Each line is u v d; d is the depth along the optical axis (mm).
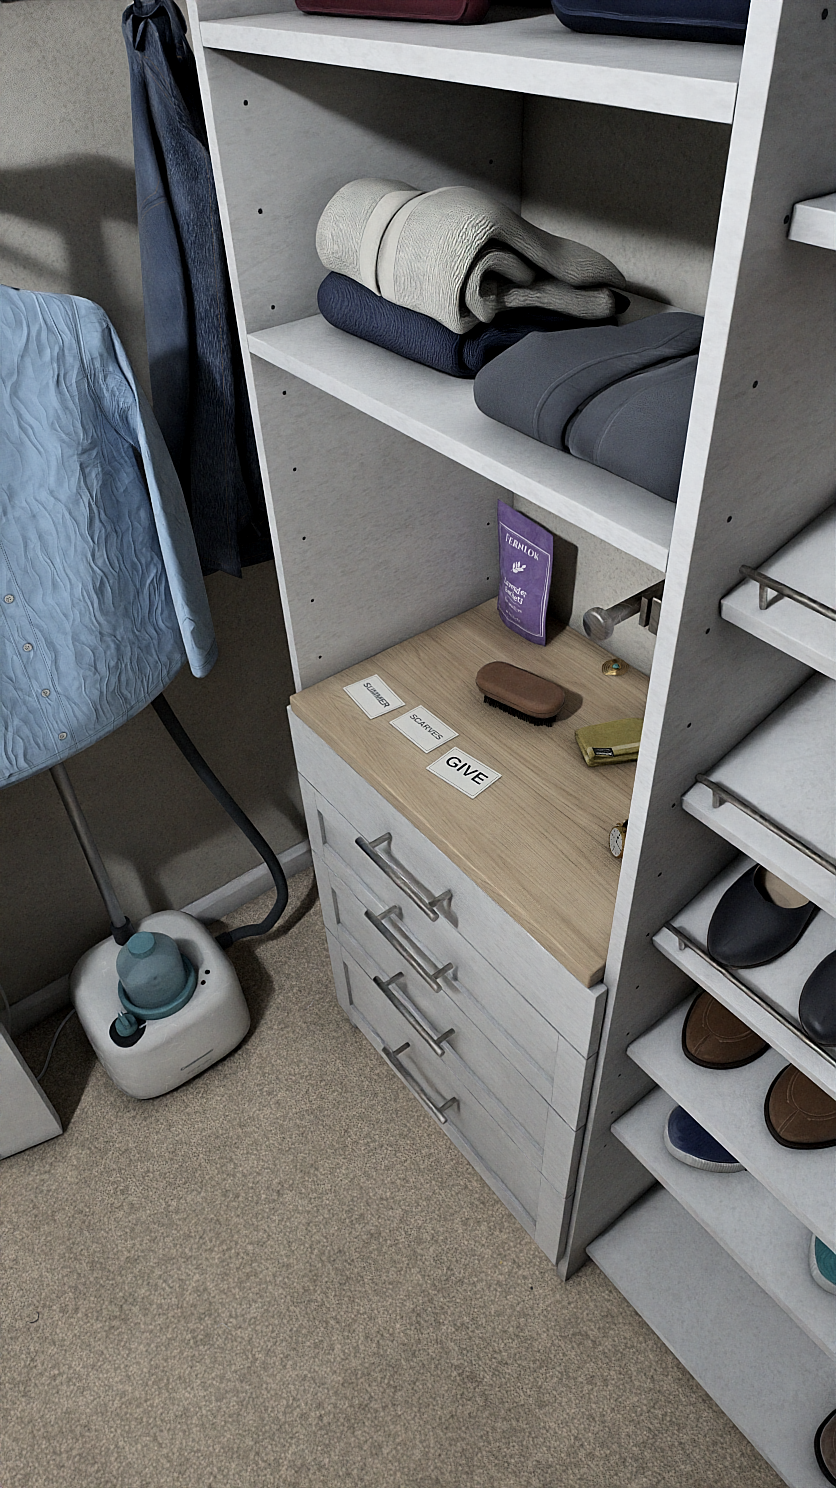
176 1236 1673
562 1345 1527
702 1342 1444
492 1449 1426
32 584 1219
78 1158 1783
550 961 1065
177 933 1919
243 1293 1601
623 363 777
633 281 1091
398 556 1354
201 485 1441
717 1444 1419
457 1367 1509
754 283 552
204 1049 1846
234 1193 1726
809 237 536
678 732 790
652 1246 1550
